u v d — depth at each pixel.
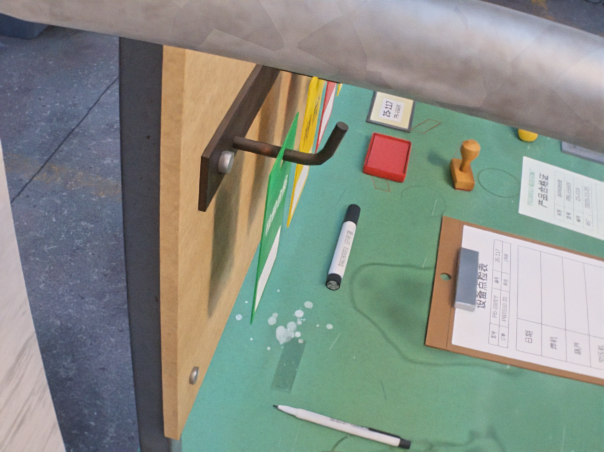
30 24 2.811
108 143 2.382
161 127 0.345
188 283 0.439
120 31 0.131
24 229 2.030
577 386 0.767
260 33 0.122
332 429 0.696
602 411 0.742
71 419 1.589
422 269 0.882
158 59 0.338
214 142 0.400
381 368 0.761
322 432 0.692
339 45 0.120
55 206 2.121
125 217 0.412
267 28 0.122
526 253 0.923
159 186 0.390
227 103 0.421
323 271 0.859
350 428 0.688
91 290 1.895
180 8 0.123
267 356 0.755
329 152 0.429
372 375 0.752
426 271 0.880
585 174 1.090
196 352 0.521
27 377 0.362
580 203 1.028
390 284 0.856
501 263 0.902
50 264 1.943
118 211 2.140
